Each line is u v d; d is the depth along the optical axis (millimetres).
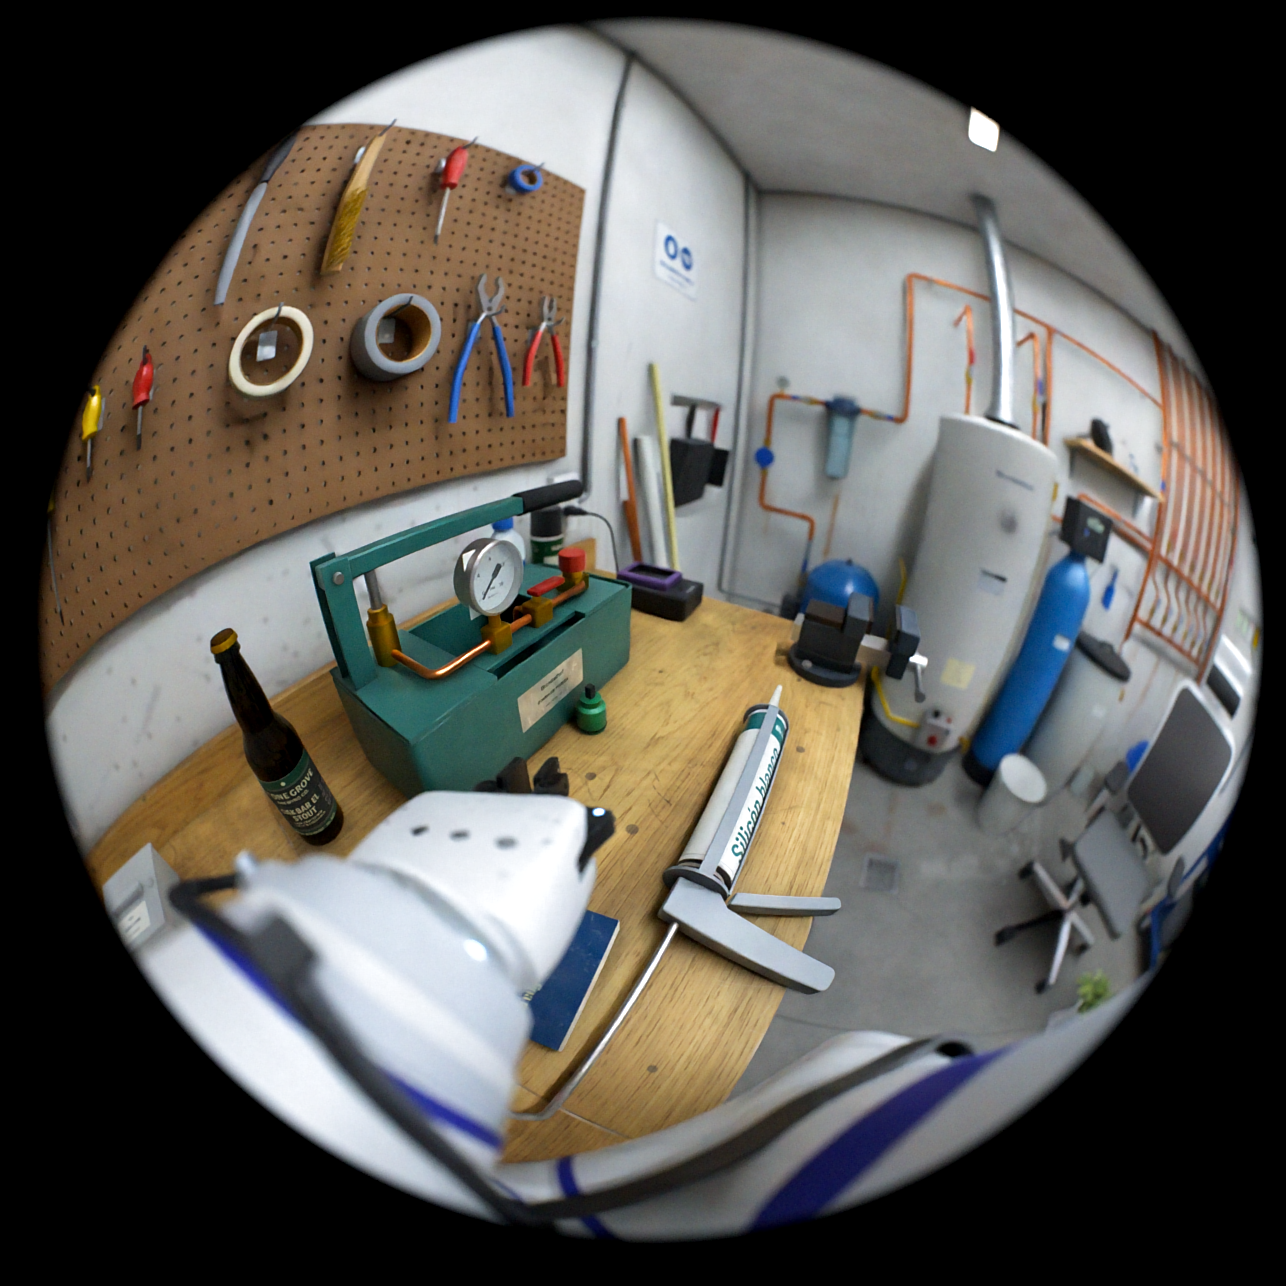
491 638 367
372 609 322
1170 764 340
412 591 548
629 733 484
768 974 221
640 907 291
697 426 1247
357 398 348
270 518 301
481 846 135
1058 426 912
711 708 532
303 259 169
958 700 1197
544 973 103
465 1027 52
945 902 937
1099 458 767
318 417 312
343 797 336
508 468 645
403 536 326
